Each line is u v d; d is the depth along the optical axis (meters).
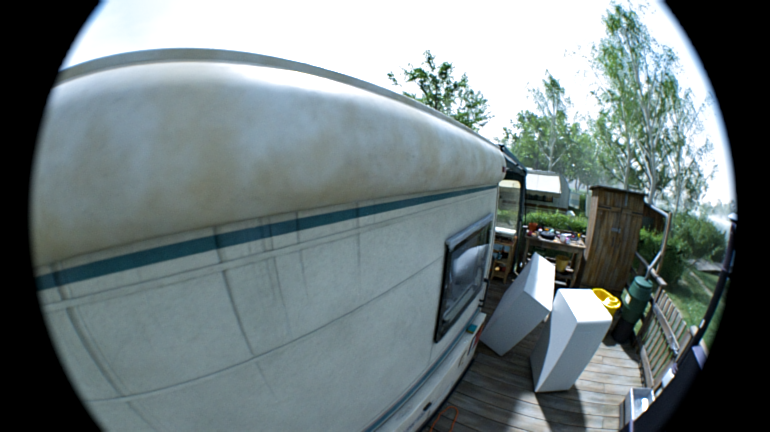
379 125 0.396
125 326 0.129
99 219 0.091
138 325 0.150
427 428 1.094
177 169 0.164
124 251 0.145
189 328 0.223
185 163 0.170
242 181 0.234
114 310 0.118
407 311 0.709
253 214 0.279
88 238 0.080
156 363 0.160
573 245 2.439
